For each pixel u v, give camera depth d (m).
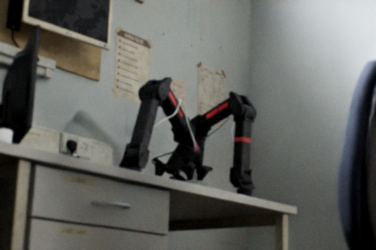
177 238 3.121
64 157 1.759
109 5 2.724
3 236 1.726
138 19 3.124
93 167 1.830
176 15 3.335
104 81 2.908
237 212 2.553
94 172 1.835
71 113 2.746
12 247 1.638
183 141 2.689
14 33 2.565
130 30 3.073
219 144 3.455
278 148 3.527
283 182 3.466
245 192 2.631
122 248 1.906
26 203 1.685
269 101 3.625
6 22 2.542
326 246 3.239
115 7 3.020
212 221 2.755
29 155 1.677
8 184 1.757
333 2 3.492
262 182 3.549
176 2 3.349
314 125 3.416
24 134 1.972
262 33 3.749
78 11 2.610
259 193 3.547
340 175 1.376
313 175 3.362
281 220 2.540
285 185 3.455
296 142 3.464
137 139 2.355
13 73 2.040
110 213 1.890
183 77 3.311
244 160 2.678
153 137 3.092
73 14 2.591
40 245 1.699
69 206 1.785
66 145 2.650
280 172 3.490
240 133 2.699
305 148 3.423
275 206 2.462
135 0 3.115
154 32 3.195
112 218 1.893
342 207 1.365
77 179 1.817
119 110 2.952
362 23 3.358
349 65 3.357
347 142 1.387
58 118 2.692
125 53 3.026
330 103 3.383
